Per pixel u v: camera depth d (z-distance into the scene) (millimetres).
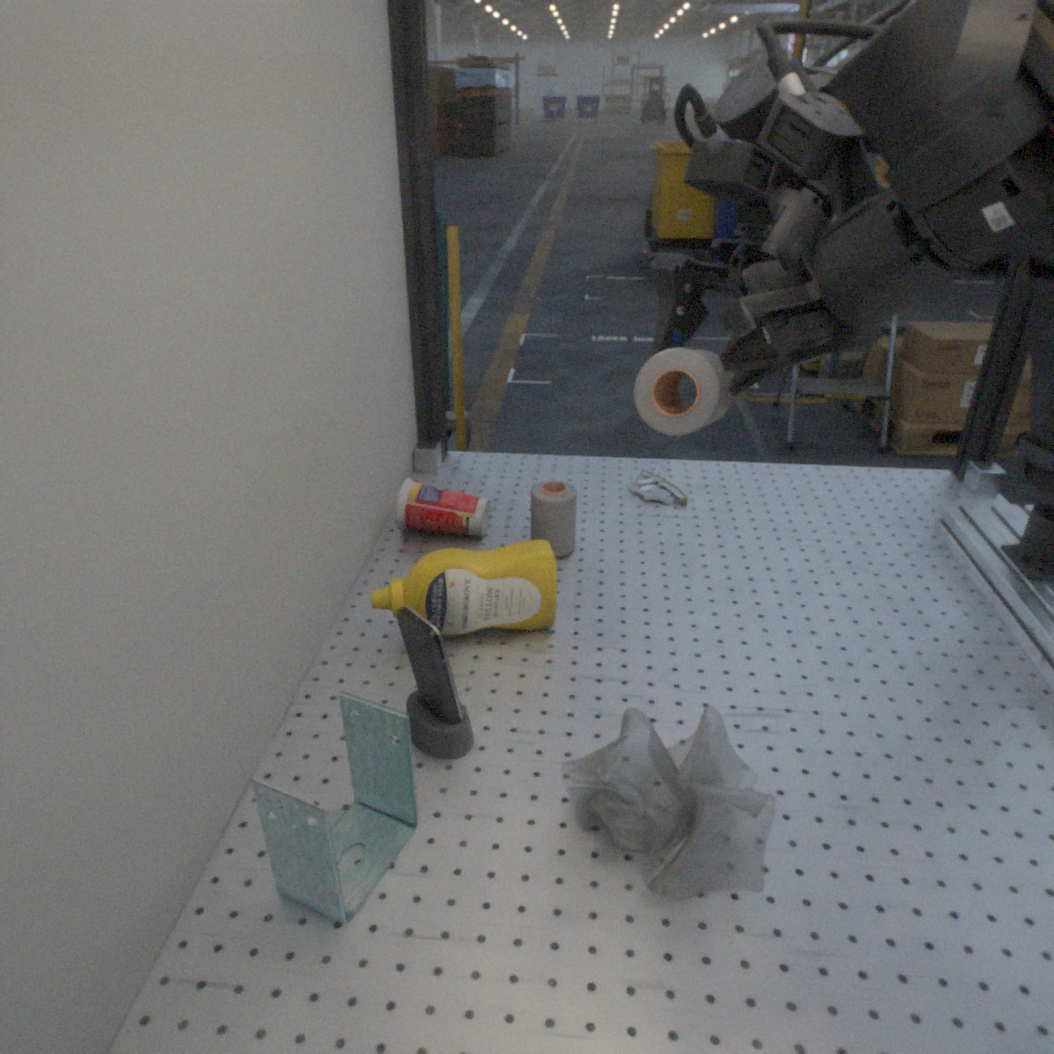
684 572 944
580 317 5299
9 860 383
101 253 432
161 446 501
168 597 518
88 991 450
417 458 1192
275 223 658
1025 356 1064
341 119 807
